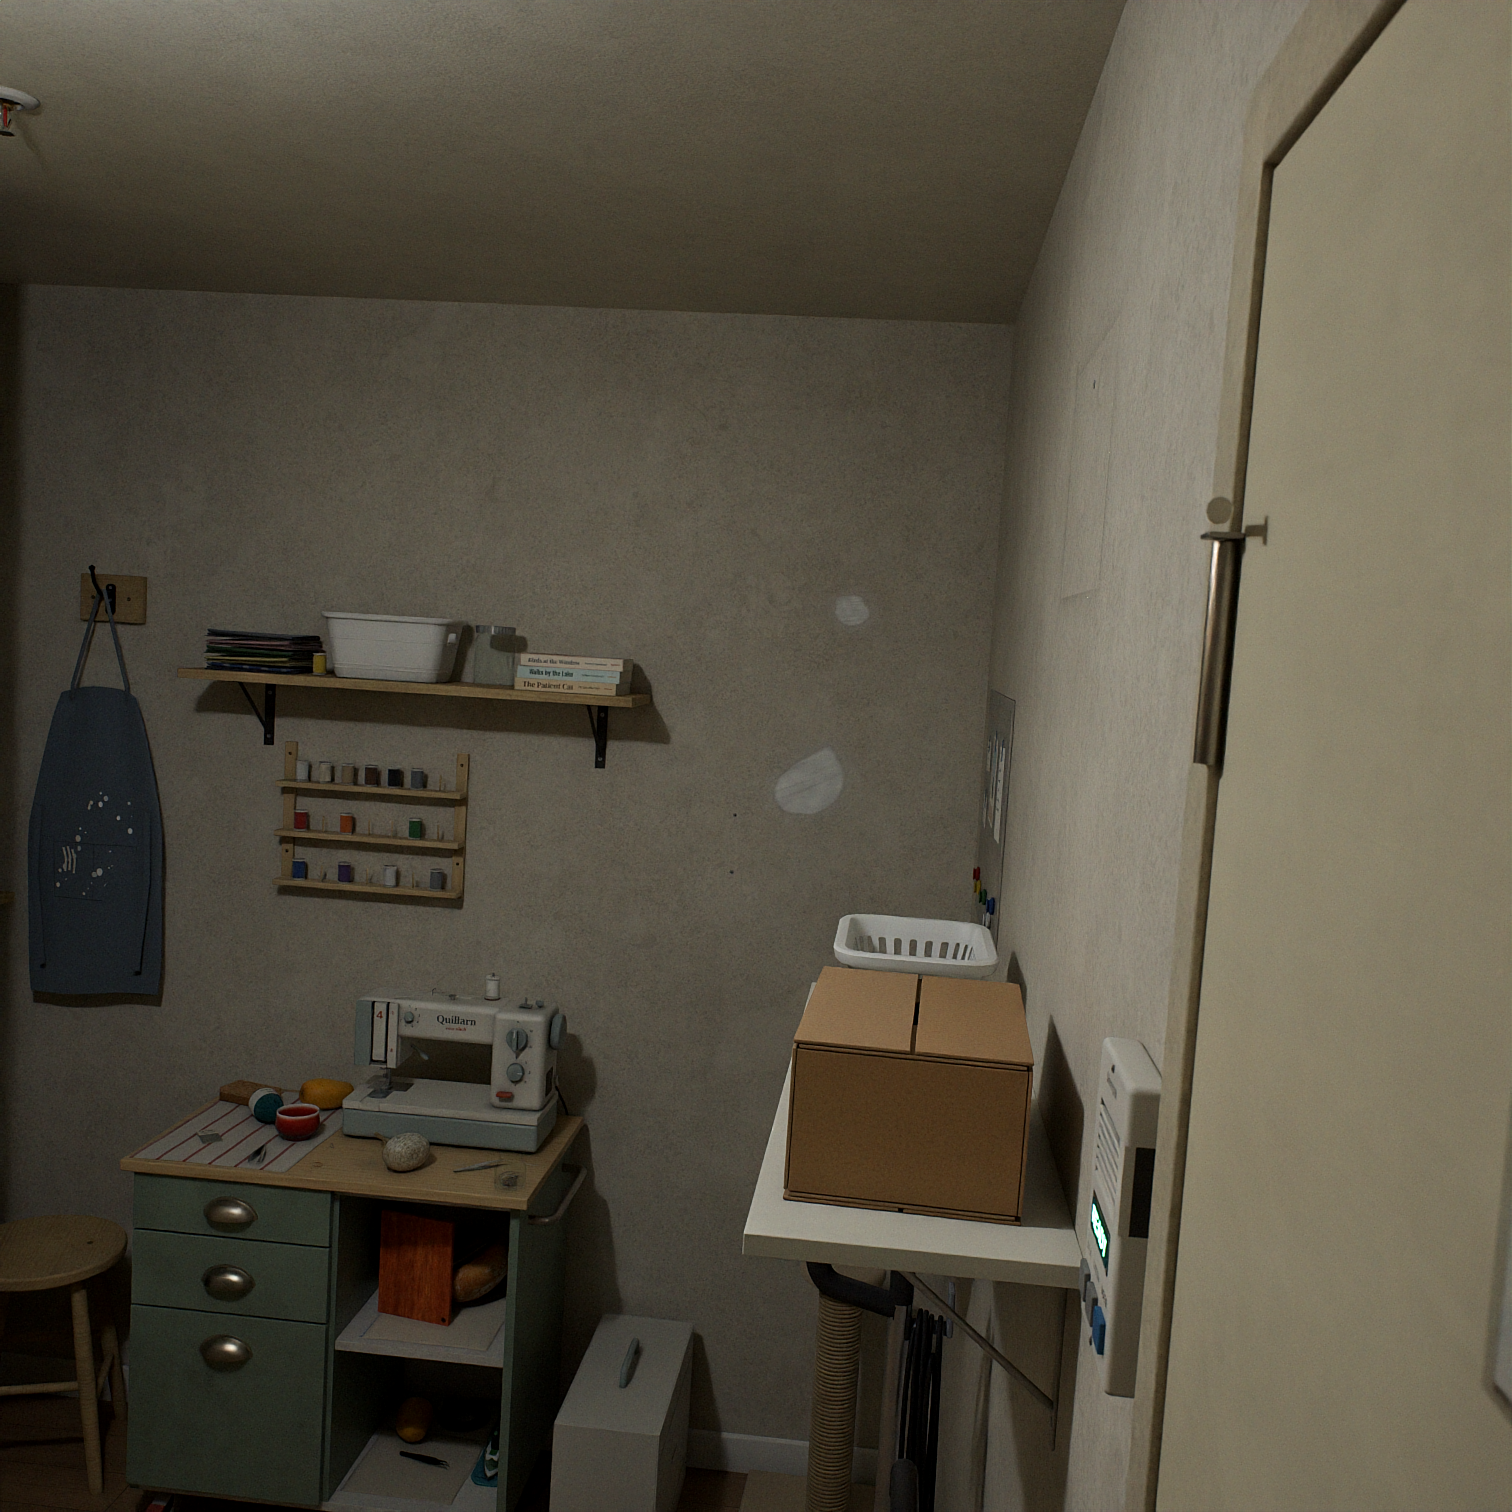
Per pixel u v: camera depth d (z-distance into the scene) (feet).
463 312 9.746
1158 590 3.314
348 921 10.169
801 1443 10.135
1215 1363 2.199
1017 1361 5.111
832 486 9.598
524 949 10.060
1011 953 6.456
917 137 6.047
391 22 5.204
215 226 8.176
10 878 10.391
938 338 9.455
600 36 5.212
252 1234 8.742
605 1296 10.205
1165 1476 2.492
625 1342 9.664
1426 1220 1.412
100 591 9.921
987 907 7.469
